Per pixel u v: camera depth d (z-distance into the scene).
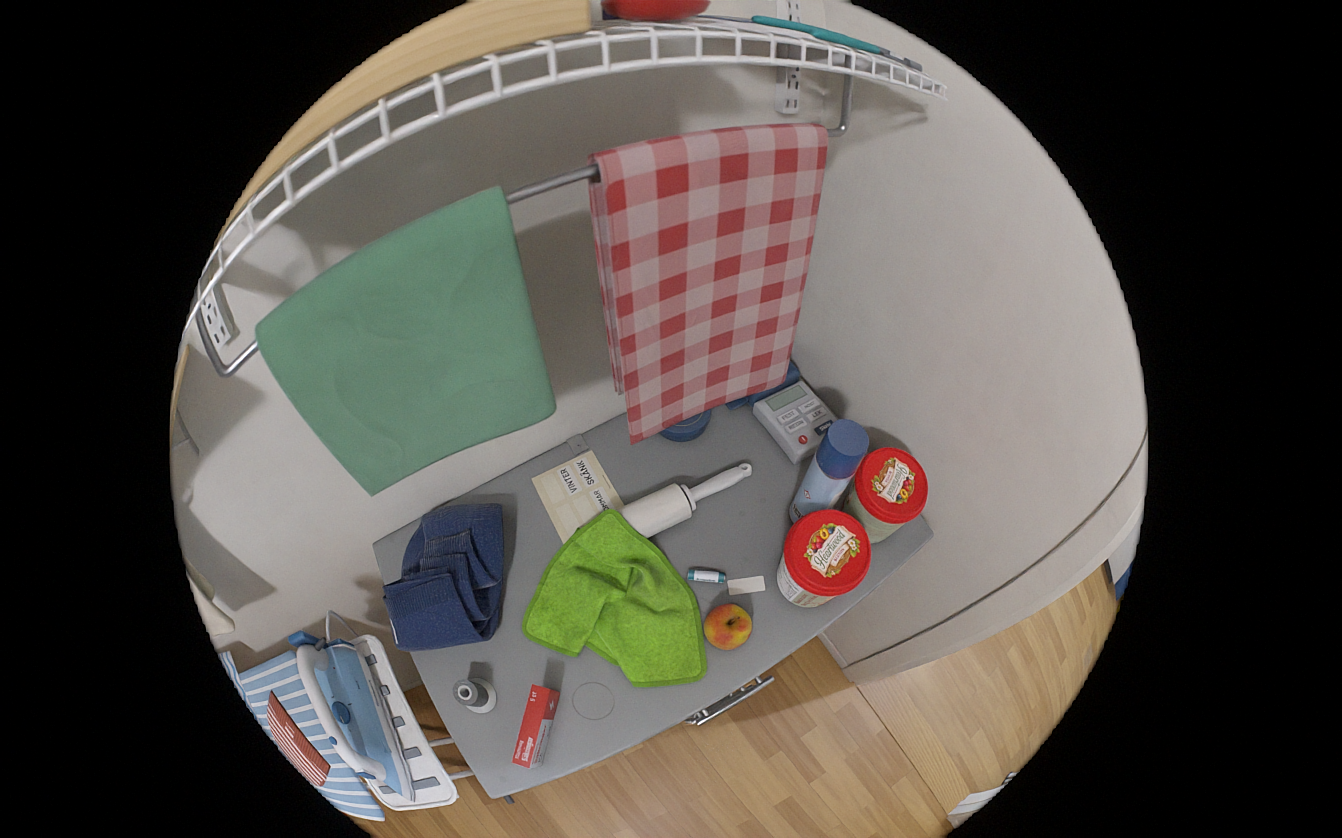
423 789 0.471
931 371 0.608
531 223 0.464
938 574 0.768
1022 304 0.403
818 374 0.867
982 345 0.497
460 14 0.094
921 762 1.095
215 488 0.391
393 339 0.298
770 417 0.767
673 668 0.594
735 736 1.245
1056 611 1.308
